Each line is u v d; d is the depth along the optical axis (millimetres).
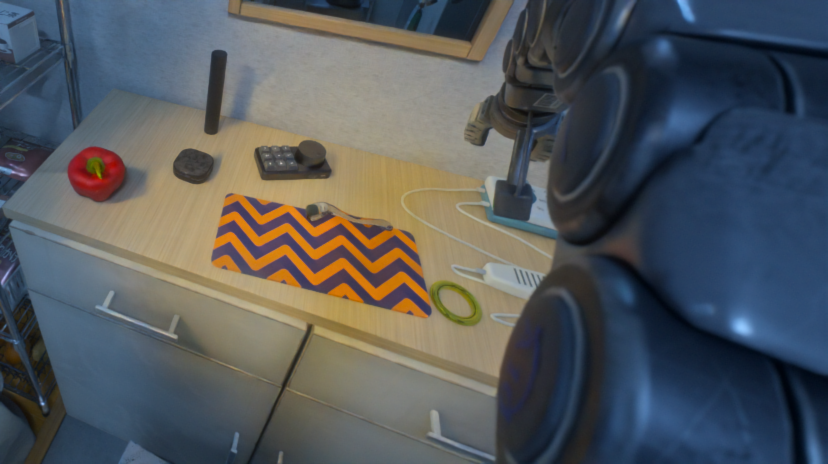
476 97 678
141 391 827
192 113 846
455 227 650
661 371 59
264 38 740
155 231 607
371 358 518
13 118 1091
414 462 628
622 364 61
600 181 86
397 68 693
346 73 727
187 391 754
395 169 749
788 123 68
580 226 90
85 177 602
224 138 788
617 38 113
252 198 666
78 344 798
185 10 760
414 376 510
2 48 758
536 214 628
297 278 556
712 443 54
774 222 63
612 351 63
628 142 80
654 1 103
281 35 727
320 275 562
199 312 590
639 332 63
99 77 916
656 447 56
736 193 66
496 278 558
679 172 72
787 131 68
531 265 602
